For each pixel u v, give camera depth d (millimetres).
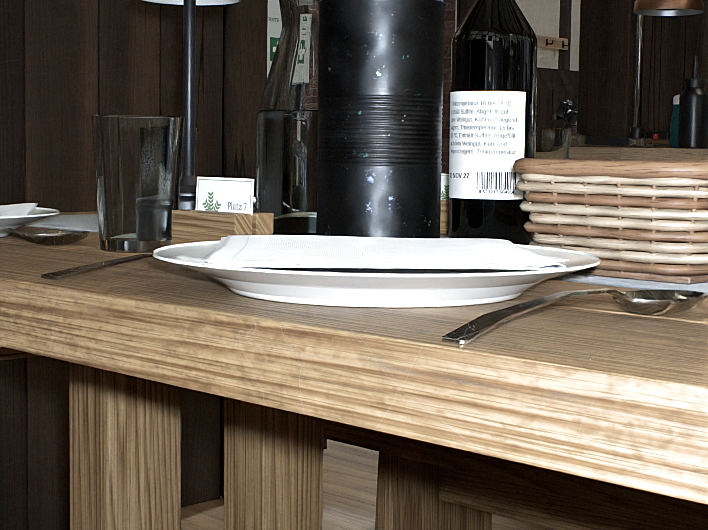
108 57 2838
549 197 909
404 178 998
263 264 694
